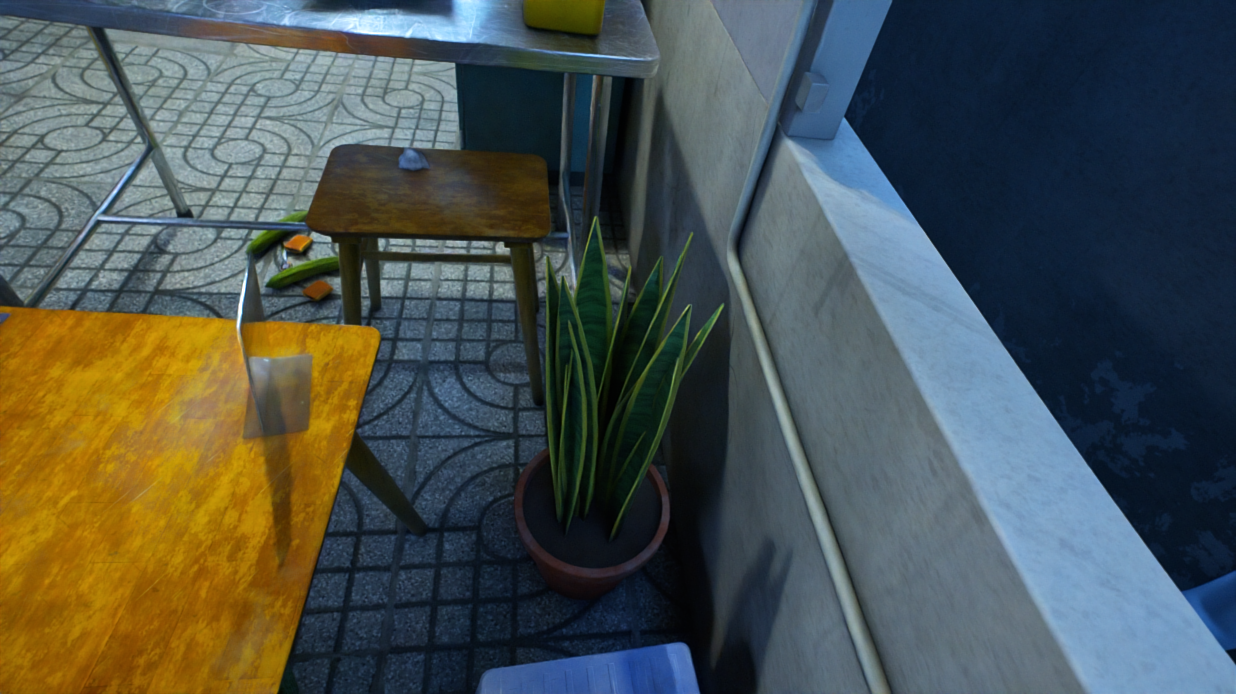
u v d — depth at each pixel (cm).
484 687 65.6
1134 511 122.1
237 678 48.2
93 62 197.2
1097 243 130.1
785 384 69.9
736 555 84.7
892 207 63.5
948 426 44.1
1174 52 116.5
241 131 184.1
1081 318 133.4
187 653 48.9
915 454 46.9
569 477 85.3
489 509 114.3
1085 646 34.5
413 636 97.9
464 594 103.4
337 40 73.6
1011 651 37.7
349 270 103.9
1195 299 111.8
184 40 215.6
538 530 93.7
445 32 76.7
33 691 46.2
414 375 132.5
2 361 64.1
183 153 172.9
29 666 47.1
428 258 116.8
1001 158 155.9
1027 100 148.4
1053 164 140.9
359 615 98.8
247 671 48.6
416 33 75.3
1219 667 34.9
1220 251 108.3
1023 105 149.5
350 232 96.2
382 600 100.9
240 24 71.1
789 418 67.0
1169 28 117.5
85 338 67.3
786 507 69.2
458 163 112.7
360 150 111.1
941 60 178.6
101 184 159.3
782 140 71.3
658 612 106.0
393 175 107.4
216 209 159.2
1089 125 132.4
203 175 167.7
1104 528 40.1
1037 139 145.3
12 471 56.7
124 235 148.2
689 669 69.8
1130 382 122.9
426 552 107.2
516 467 121.0
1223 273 107.8
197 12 70.4
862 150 71.2
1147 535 119.7
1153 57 120.1
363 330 73.6
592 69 80.0
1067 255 137.0
